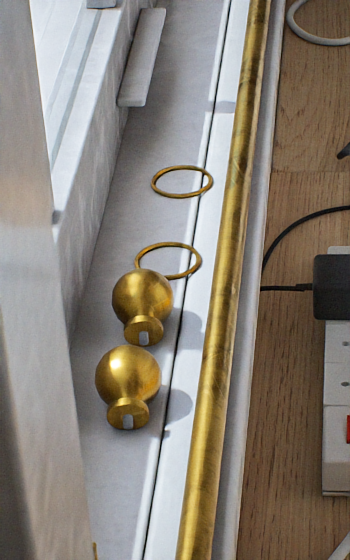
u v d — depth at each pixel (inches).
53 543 16.10
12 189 14.15
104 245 36.74
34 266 15.13
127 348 31.20
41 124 31.18
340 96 55.74
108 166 38.36
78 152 34.64
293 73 57.44
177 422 31.19
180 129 41.16
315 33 60.09
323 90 56.19
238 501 29.66
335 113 54.72
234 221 36.11
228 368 31.79
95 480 29.91
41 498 15.48
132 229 37.24
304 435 40.51
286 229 48.46
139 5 43.83
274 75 43.54
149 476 29.91
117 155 39.81
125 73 40.70
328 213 49.34
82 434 31.07
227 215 36.37
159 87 43.22
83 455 30.53
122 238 36.94
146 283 33.16
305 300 45.50
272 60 44.19
